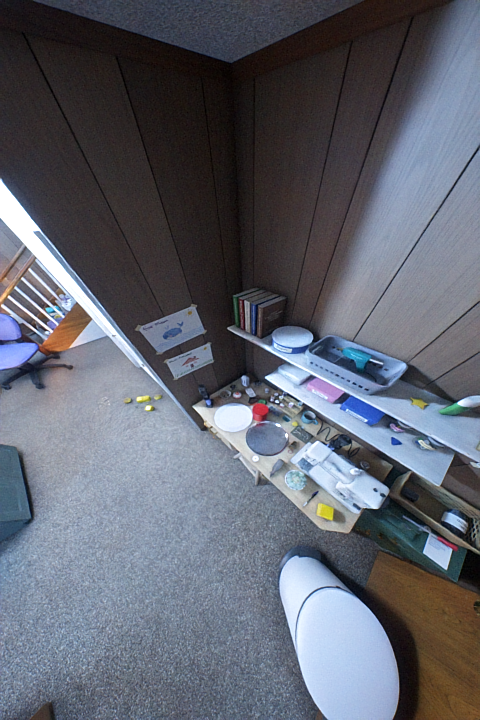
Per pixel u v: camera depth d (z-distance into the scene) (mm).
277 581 1277
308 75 437
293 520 1505
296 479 1062
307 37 398
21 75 360
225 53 458
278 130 534
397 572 1127
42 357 2996
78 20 351
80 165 466
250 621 1162
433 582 930
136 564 1345
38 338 3375
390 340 699
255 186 672
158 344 958
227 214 758
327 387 1014
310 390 1067
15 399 2410
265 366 1478
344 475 914
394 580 1107
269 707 971
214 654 1083
